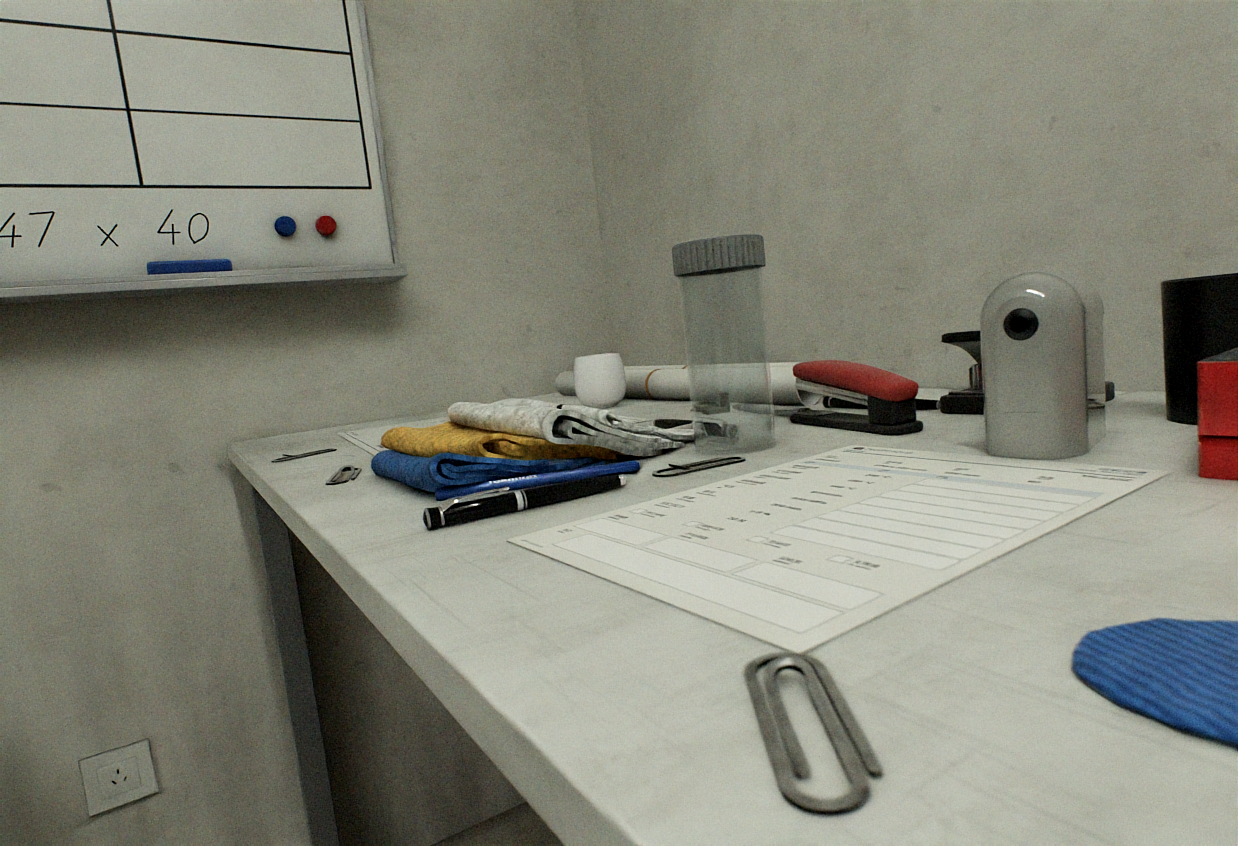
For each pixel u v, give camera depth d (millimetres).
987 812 157
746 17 1053
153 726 1113
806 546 342
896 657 229
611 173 1405
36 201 997
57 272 1013
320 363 1212
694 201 1212
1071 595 260
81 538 1056
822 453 554
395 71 1253
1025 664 217
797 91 996
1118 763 168
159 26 1060
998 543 318
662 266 1313
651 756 191
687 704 215
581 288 1459
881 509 389
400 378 1282
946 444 544
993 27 765
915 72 846
